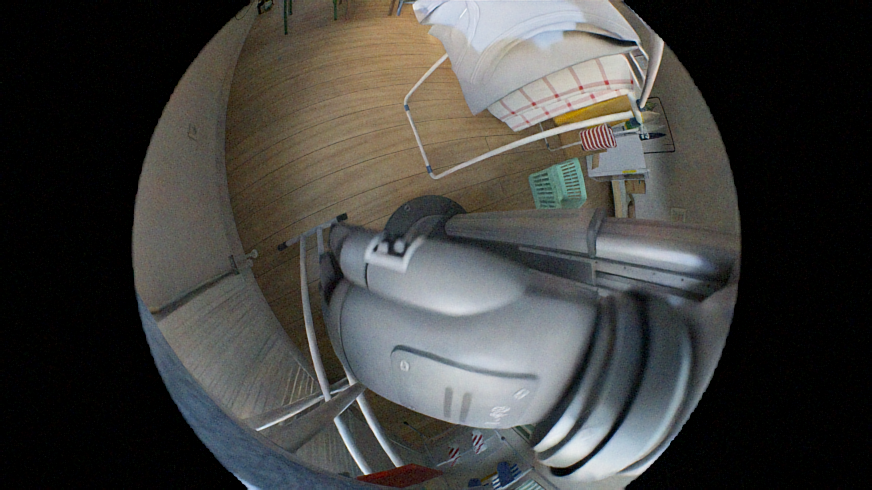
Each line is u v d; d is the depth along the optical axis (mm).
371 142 767
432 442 1186
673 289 104
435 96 856
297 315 703
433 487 589
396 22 631
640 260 163
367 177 786
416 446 1126
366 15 521
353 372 57
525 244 409
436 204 890
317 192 700
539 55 129
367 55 644
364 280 53
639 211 1917
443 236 802
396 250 51
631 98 119
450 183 958
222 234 414
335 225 85
